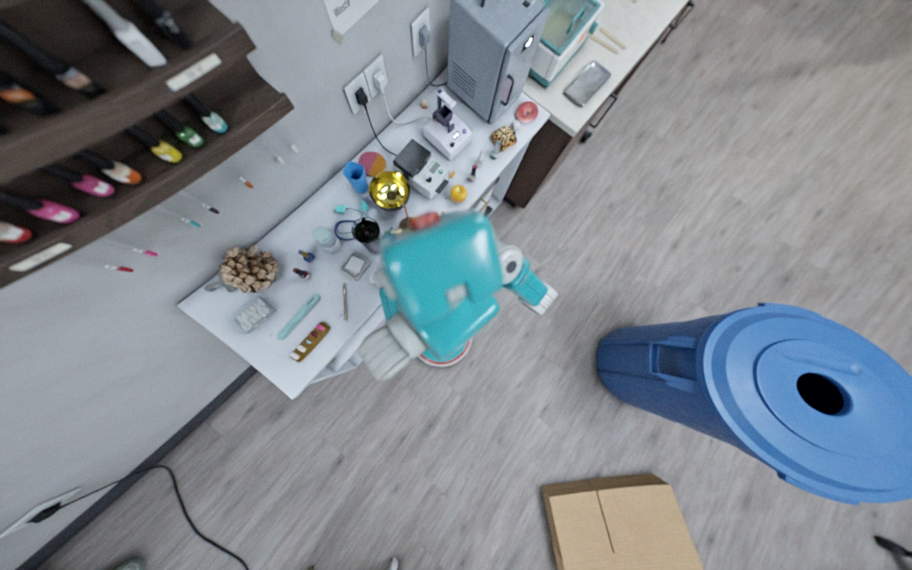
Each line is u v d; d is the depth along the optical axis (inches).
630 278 74.03
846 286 77.16
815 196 82.22
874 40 92.52
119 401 39.85
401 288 12.47
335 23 28.22
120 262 27.76
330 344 34.75
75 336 30.04
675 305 73.27
